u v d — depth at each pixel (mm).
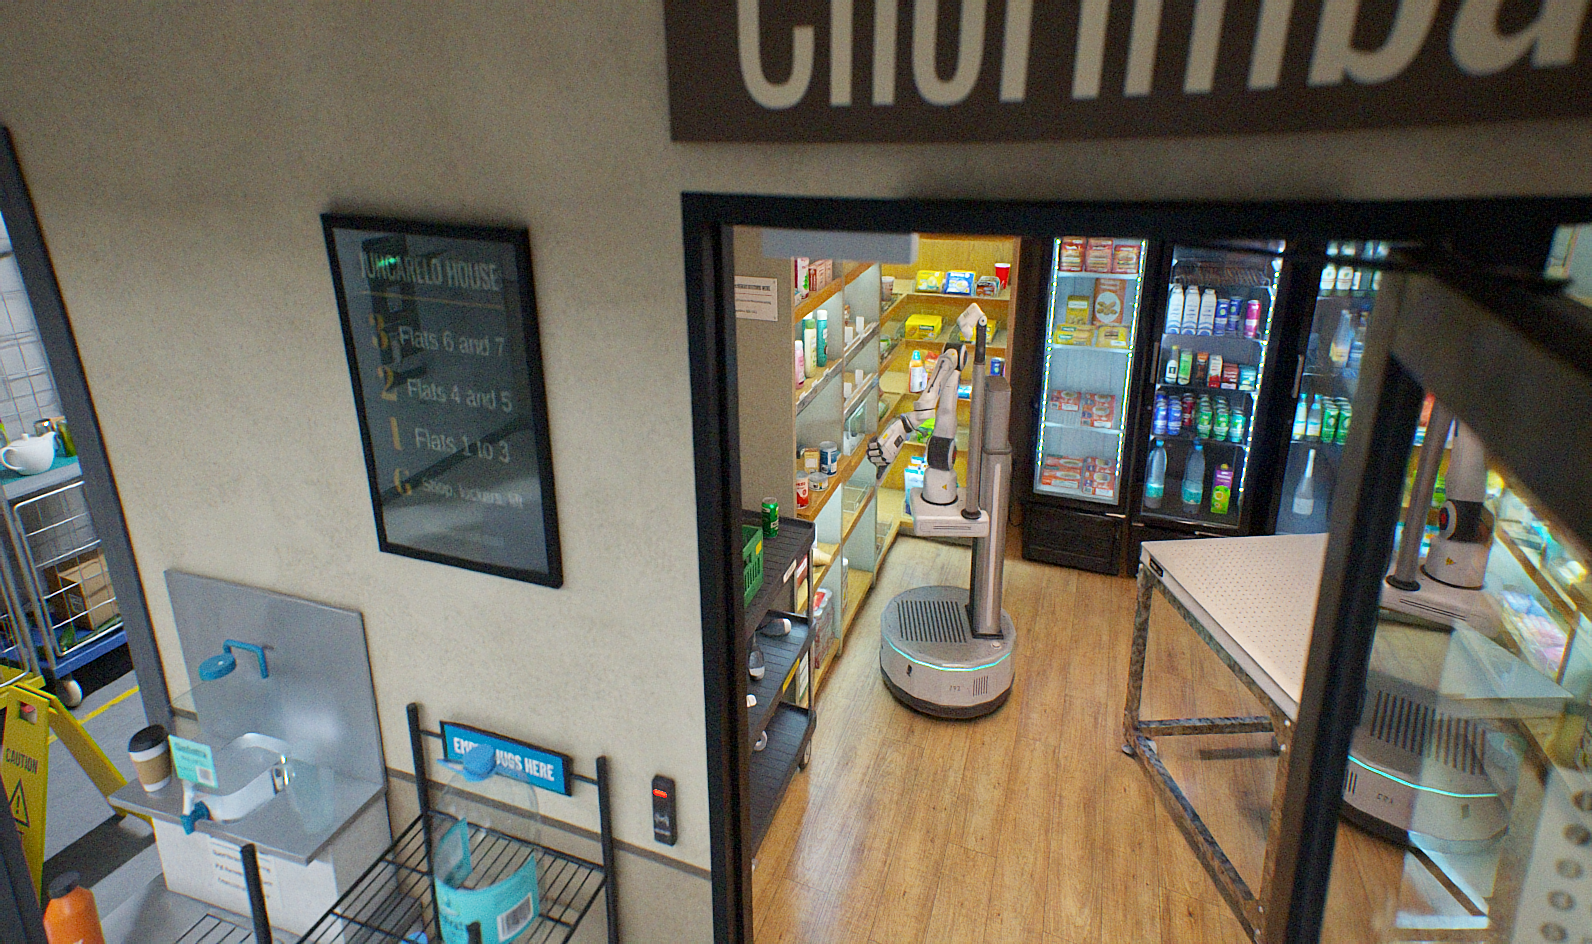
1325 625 1091
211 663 1907
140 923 2091
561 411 1543
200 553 2032
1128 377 4623
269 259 1703
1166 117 1046
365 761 2000
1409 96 965
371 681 1935
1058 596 4728
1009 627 3951
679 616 1569
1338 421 4410
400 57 1464
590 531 1594
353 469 1781
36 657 3963
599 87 1341
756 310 3187
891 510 5437
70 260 1904
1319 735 1100
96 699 4190
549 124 1392
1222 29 1005
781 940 2901
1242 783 3530
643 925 1826
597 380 1494
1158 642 4354
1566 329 697
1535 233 1006
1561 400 626
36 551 4557
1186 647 4319
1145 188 1095
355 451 1765
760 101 1224
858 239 1299
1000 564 3780
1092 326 4822
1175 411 4652
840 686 4054
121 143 1755
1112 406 4955
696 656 1580
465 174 1480
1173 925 2966
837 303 3738
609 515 1567
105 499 2076
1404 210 1012
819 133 1204
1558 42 919
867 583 4660
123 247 1837
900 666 3847
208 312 1804
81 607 4247
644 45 1294
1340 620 1055
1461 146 982
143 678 2222
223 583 2012
